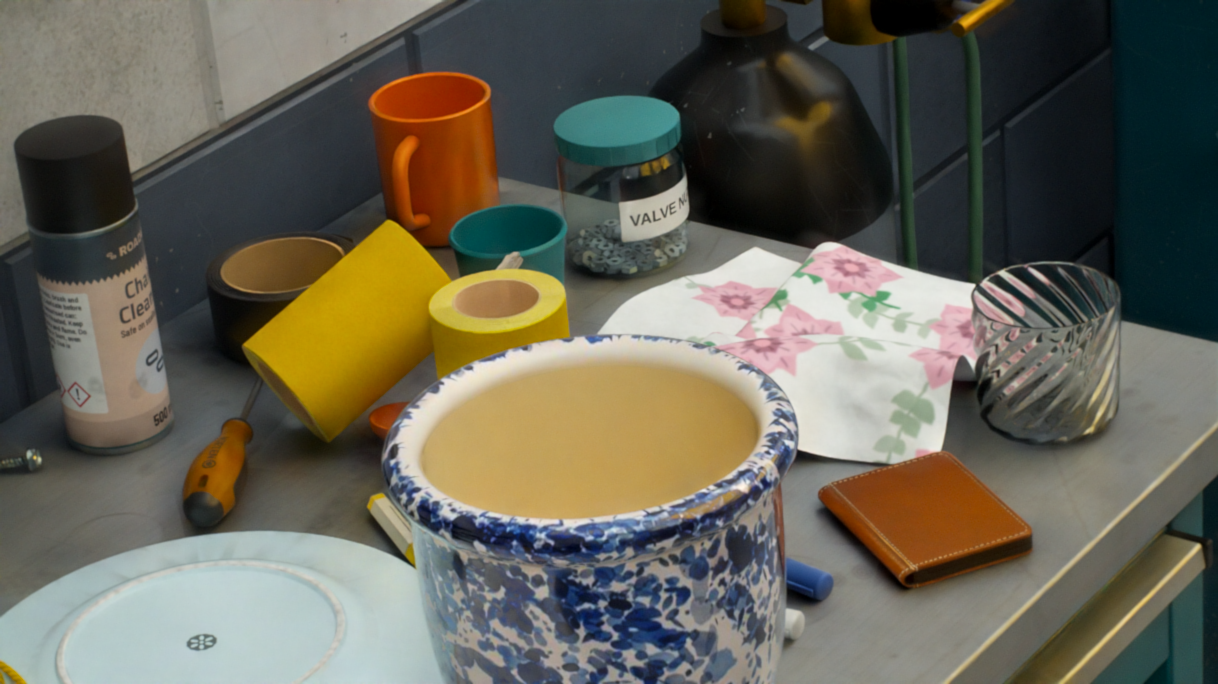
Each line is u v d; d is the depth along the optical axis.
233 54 2.120
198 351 2.074
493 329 1.809
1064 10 3.045
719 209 2.339
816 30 2.700
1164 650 1.987
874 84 2.792
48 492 1.928
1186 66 2.767
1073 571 1.759
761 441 1.518
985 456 1.866
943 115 2.902
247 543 1.840
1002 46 2.963
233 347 2.052
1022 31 2.988
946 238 2.956
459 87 2.197
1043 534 1.784
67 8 1.989
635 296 2.048
